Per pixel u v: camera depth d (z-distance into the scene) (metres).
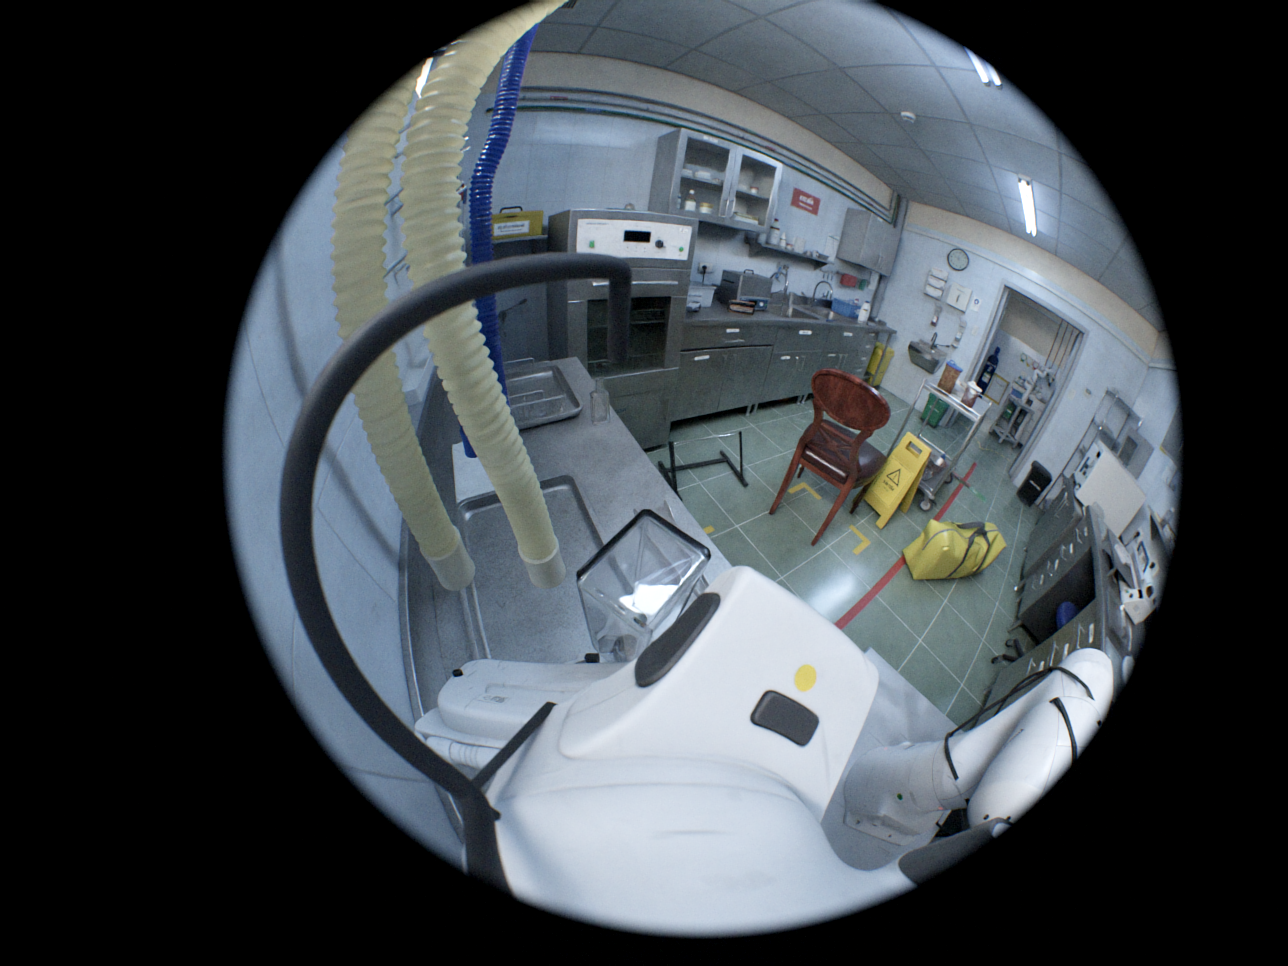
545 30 0.460
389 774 0.082
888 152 1.734
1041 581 1.187
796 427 2.829
